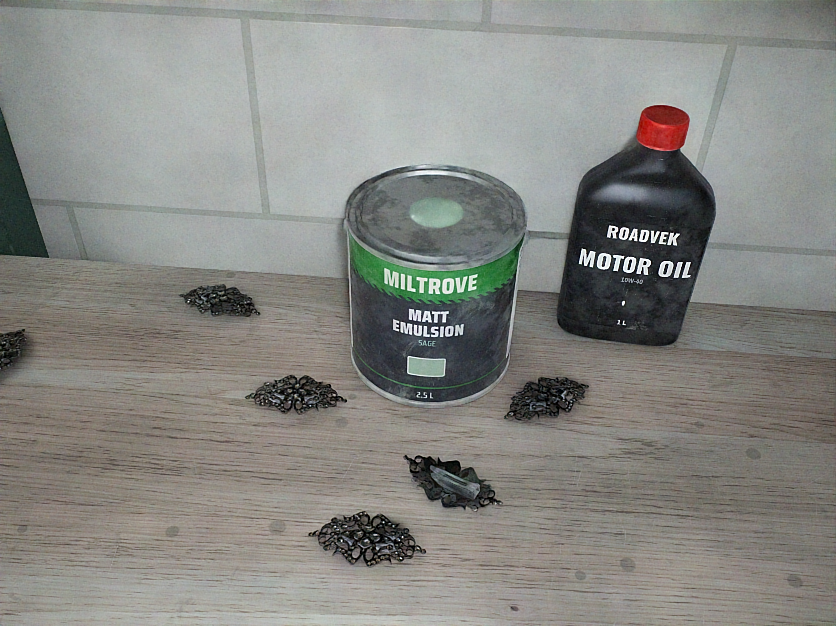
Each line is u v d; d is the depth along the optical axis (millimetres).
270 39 792
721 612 589
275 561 613
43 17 797
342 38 786
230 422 715
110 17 791
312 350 786
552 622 581
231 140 866
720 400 748
